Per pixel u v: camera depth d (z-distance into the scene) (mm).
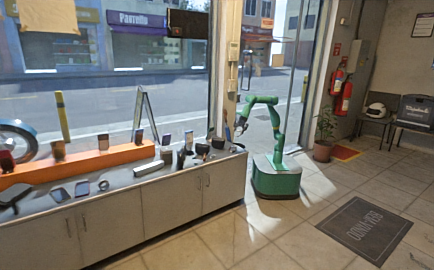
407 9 3540
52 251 1376
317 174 2916
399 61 3721
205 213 2041
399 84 3770
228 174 2072
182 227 1988
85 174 1682
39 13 1438
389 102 3813
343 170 3035
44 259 1362
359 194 2528
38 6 1426
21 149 3366
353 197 2464
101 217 1494
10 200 1320
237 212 2191
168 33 1882
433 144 3553
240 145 2535
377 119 3704
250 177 2802
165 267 1622
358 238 1920
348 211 2243
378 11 3640
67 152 3312
